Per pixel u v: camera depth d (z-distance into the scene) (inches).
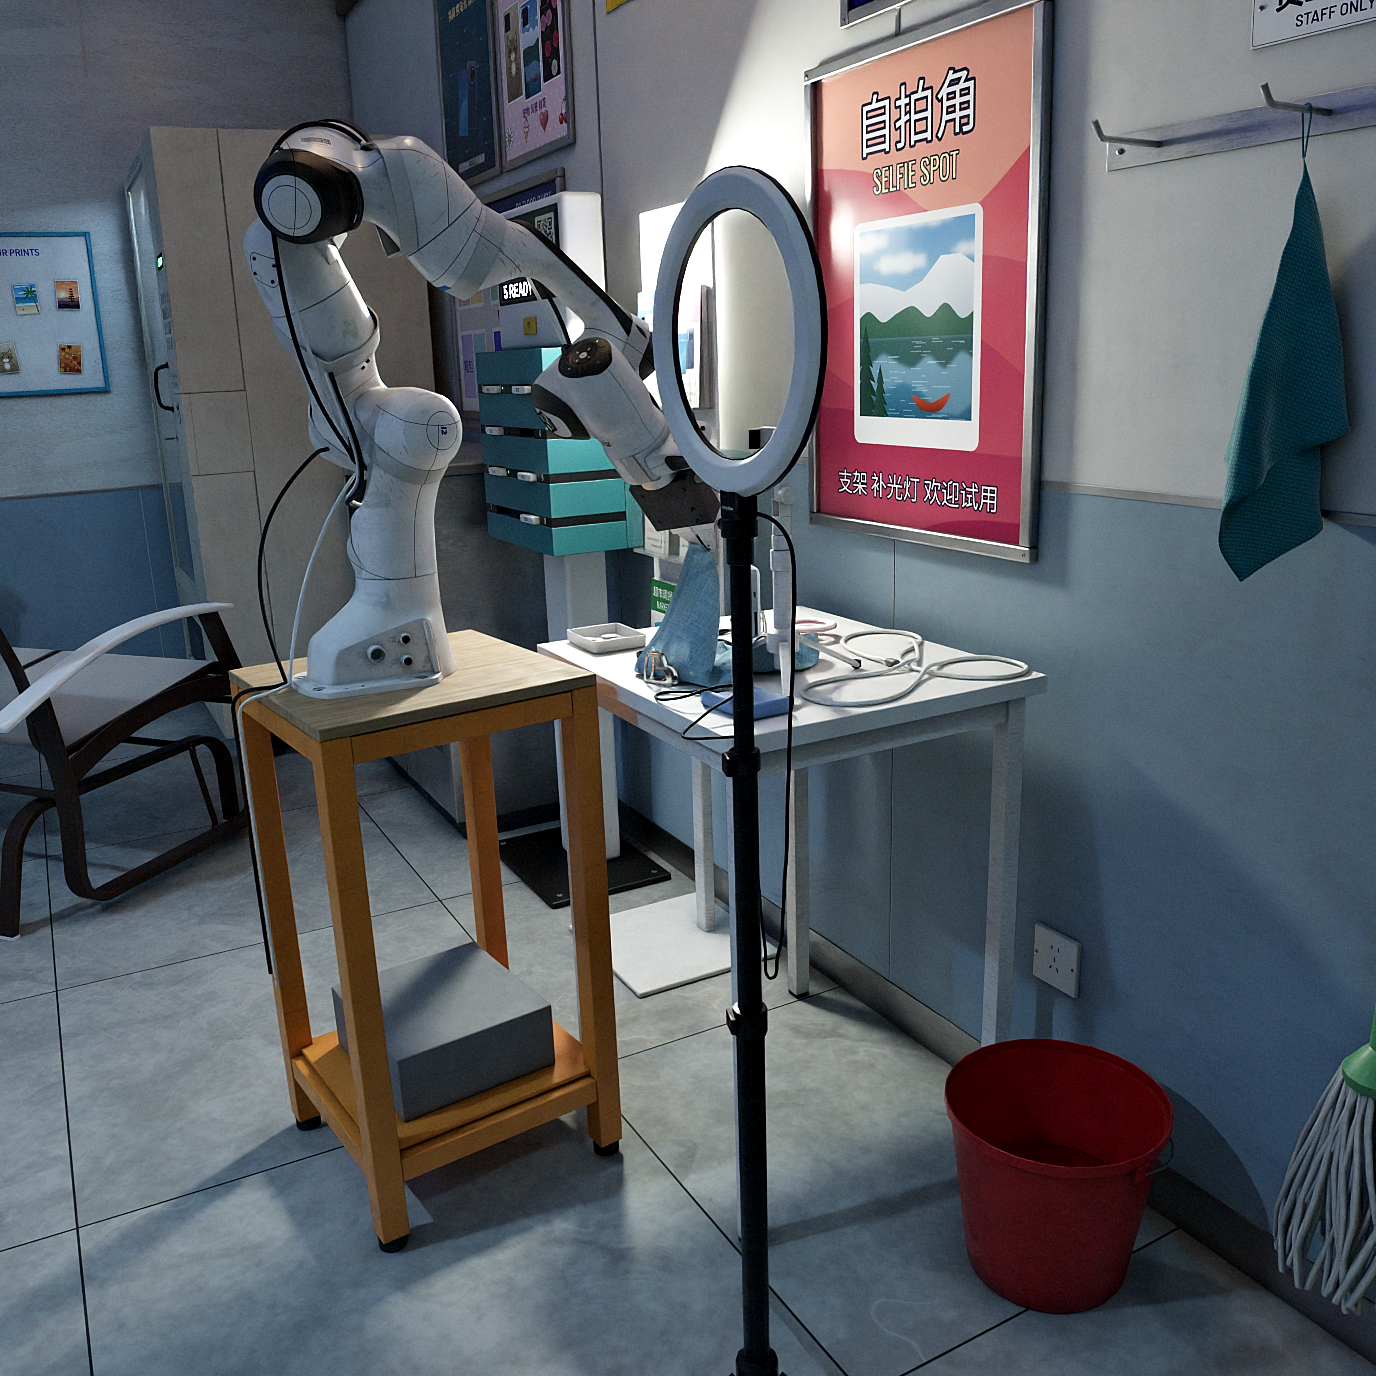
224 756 125.50
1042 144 60.18
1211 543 55.93
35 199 152.97
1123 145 56.43
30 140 151.20
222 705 142.59
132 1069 82.19
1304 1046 55.46
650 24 93.30
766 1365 48.31
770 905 98.16
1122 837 63.66
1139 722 61.46
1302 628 52.42
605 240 105.89
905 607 76.91
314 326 57.34
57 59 150.61
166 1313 60.11
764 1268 47.22
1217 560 55.78
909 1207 66.59
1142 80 55.03
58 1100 78.66
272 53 162.76
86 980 94.72
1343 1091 48.88
